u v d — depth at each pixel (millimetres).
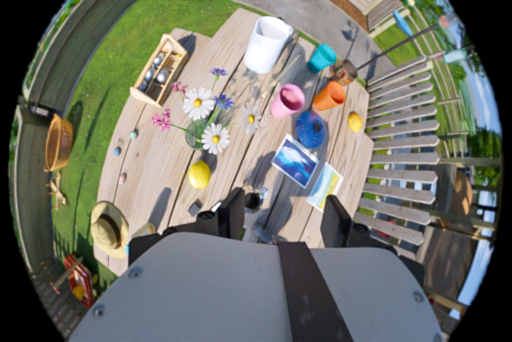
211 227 73
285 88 411
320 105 493
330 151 542
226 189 470
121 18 814
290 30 361
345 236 74
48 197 639
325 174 538
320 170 535
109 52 850
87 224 869
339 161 553
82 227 850
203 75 442
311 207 531
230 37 453
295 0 1269
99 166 922
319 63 451
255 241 493
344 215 80
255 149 485
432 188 1091
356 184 916
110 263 592
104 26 695
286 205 511
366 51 1515
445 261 1531
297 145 512
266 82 486
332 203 99
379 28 1294
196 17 1050
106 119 923
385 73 1120
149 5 895
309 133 498
